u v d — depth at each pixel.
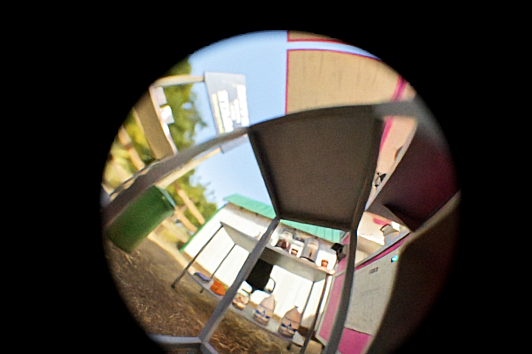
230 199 3.679
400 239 0.429
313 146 0.311
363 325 0.400
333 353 0.179
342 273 0.957
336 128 0.249
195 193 6.631
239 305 0.820
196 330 0.477
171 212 0.924
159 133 0.559
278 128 0.313
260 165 0.412
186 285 1.064
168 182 1.280
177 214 2.380
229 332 0.693
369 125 0.207
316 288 2.119
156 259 1.010
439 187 0.217
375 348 0.125
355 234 0.410
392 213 0.349
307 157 0.344
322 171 0.355
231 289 0.364
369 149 0.232
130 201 0.115
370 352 0.124
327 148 0.297
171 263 1.344
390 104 0.091
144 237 0.718
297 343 0.591
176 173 1.348
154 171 0.142
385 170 1.149
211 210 11.521
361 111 0.180
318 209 0.479
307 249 1.376
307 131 0.287
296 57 0.626
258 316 0.765
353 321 0.487
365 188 0.297
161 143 0.641
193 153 0.197
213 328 0.276
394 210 0.357
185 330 0.412
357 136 0.238
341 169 0.321
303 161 0.359
